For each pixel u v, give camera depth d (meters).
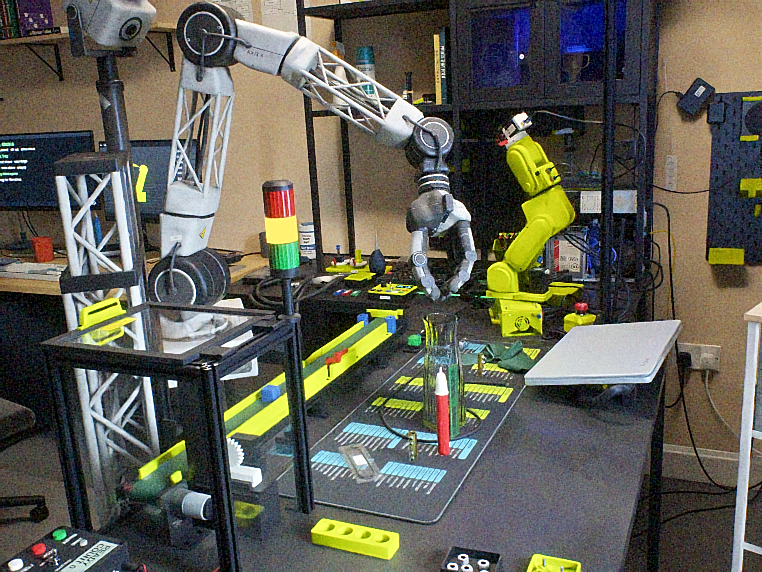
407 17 2.620
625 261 2.299
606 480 1.170
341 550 1.028
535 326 1.862
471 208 2.684
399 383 1.600
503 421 1.394
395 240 2.852
